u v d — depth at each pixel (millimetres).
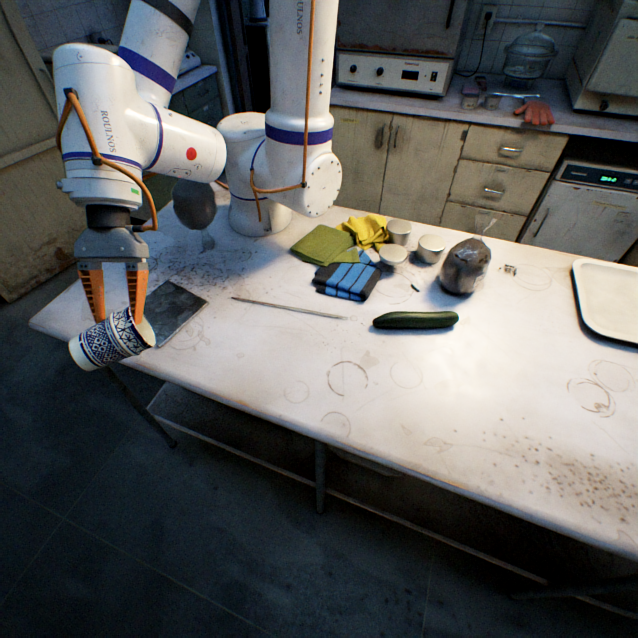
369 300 859
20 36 1668
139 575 1232
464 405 674
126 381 1747
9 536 1315
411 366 734
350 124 1878
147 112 504
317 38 635
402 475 1066
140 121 493
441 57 1615
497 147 1697
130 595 1196
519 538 1052
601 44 1429
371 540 1290
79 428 1590
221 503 1379
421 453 616
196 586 1209
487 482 583
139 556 1269
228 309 847
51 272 2232
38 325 823
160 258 977
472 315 823
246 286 898
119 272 941
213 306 854
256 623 1144
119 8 2299
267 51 3385
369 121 1830
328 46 658
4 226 1945
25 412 1645
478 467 599
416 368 731
